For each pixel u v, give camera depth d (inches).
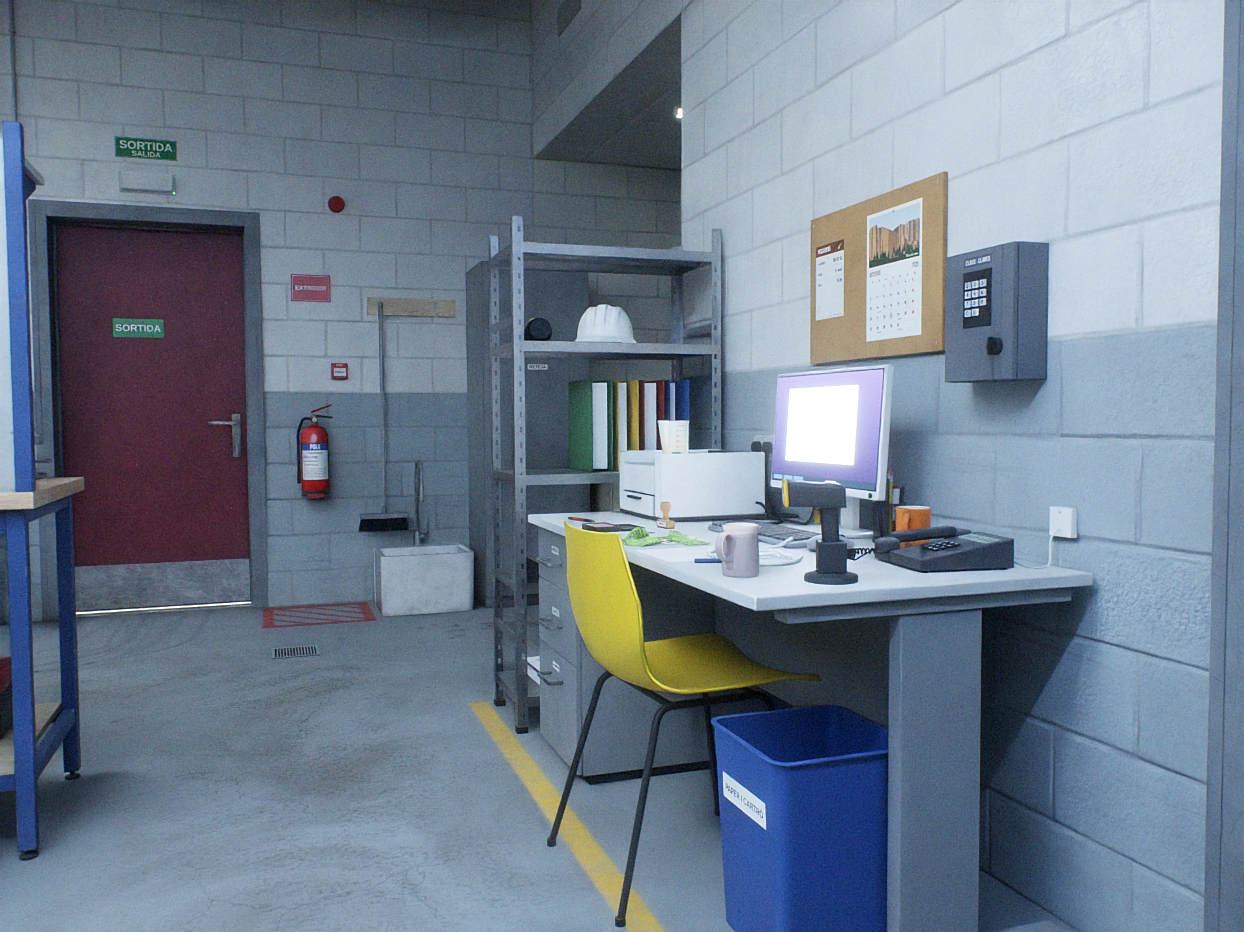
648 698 115.05
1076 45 78.74
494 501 144.61
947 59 93.54
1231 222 65.89
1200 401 68.94
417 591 212.88
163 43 210.56
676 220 250.55
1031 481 84.42
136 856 95.58
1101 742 77.99
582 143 224.95
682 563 83.35
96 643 187.31
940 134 94.77
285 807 107.47
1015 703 86.80
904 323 99.64
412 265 229.55
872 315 104.88
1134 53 73.52
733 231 137.08
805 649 97.43
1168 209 71.05
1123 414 75.16
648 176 247.59
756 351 131.40
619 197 245.44
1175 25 70.18
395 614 211.61
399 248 228.42
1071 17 79.18
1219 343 66.92
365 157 225.09
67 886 89.49
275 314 220.21
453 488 234.89
